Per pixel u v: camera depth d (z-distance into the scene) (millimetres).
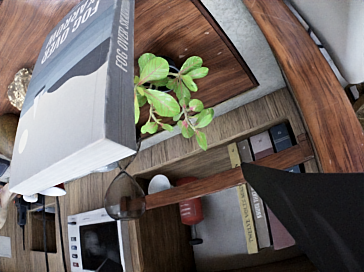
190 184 456
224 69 357
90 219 588
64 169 120
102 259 515
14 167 154
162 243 574
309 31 279
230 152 478
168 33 280
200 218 601
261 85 404
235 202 650
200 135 294
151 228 564
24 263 813
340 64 129
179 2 239
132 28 153
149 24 263
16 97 294
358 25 84
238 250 592
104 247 523
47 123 135
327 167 116
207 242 656
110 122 102
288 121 427
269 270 420
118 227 517
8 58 252
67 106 125
